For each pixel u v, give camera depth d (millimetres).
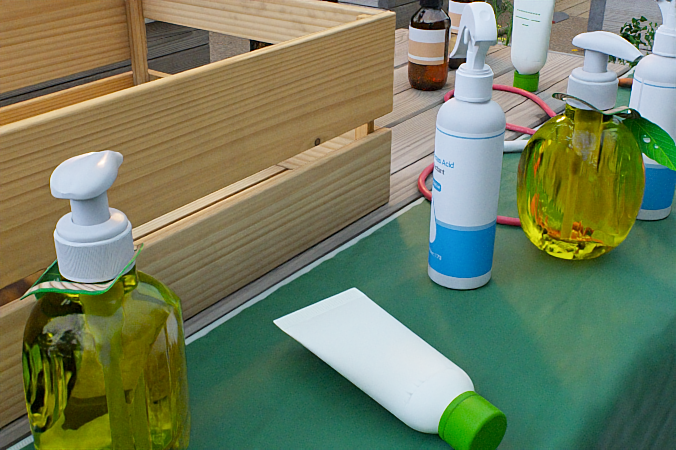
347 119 639
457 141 542
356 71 631
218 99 522
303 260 632
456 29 1132
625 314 560
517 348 526
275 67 557
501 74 1088
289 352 522
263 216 589
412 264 624
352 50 620
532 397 482
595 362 508
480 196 557
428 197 722
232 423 462
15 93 2617
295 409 473
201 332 542
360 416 468
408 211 706
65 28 761
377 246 649
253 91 546
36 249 443
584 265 623
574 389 485
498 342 533
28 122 421
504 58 1147
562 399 477
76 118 441
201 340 534
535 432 451
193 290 551
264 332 542
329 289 591
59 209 448
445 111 547
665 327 550
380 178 700
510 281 602
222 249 563
